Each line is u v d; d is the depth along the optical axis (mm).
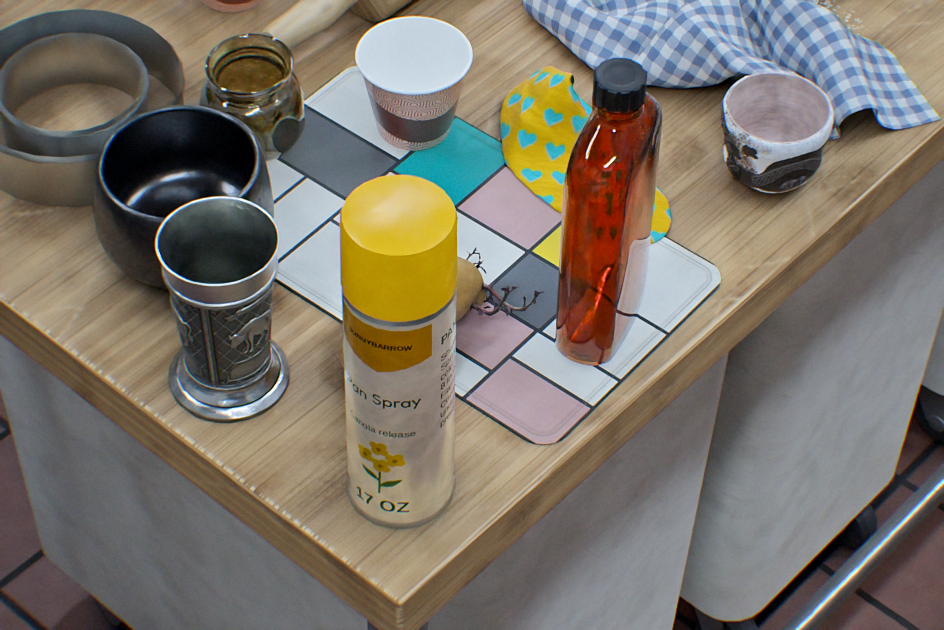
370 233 1296
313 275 1598
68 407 2119
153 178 1620
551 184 1658
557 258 1614
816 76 1696
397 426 1389
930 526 2597
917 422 2696
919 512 2345
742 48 1718
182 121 1592
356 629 1959
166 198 1617
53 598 2504
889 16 1794
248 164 1600
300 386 1533
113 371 1538
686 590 2368
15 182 1630
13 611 2491
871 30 1783
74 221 1628
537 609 1884
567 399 1530
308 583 1973
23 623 2482
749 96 1659
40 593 2508
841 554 2568
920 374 2362
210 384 1505
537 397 1530
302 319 1572
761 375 2073
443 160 1675
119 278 1593
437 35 1680
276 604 2048
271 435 1505
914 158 1704
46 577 2522
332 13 1725
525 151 1671
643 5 1773
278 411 1518
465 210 1643
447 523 1461
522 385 1537
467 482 1483
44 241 1614
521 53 1756
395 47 1687
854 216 1671
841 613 2516
